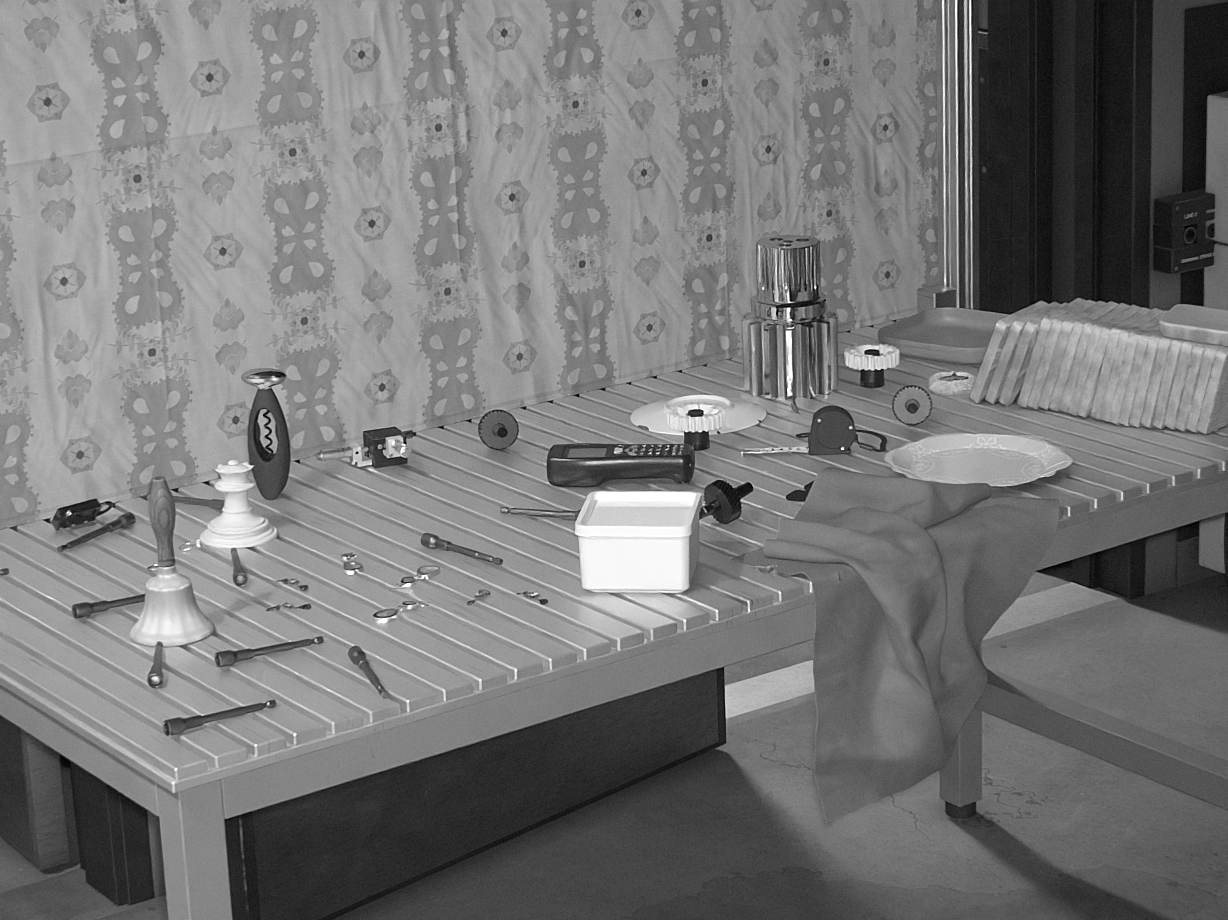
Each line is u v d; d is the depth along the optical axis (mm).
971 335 3928
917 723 3133
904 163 3979
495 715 2845
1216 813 4222
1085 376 3540
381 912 4020
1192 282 4982
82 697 2806
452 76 3528
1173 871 4047
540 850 4191
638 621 2946
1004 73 5060
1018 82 5013
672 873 4103
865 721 3137
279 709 2759
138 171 3310
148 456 3394
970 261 4035
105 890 4080
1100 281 4964
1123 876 4038
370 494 3374
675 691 4398
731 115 3788
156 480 2913
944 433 3516
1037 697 4069
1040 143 5038
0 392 3268
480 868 4142
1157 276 4938
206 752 2669
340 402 3532
